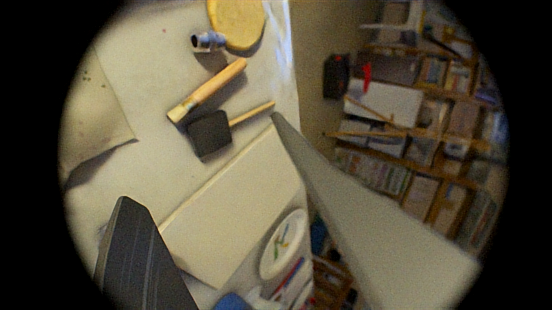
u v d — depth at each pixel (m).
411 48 2.398
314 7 1.473
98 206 0.177
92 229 0.175
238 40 0.241
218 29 0.215
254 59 0.283
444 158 2.234
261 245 0.483
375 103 2.479
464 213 2.063
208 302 0.379
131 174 0.197
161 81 0.193
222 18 0.213
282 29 0.307
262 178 0.378
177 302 0.066
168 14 0.174
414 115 2.285
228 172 0.300
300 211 0.574
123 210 0.063
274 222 0.500
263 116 0.340
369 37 2.666
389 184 2.570
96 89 0.147
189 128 0.229
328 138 2.573
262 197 0.399
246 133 0.320
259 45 0.282
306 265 0.866
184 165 0.248
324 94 2.044
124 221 0.062
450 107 2.281
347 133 2.226
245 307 0.406
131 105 0.178
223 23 0.216
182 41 0.196
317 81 1.880
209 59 0.229
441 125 2.365
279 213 0.483
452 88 2.034
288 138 0.050
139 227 0.066
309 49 1.608
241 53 0.262
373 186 2.640
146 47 0.170
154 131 0.205
